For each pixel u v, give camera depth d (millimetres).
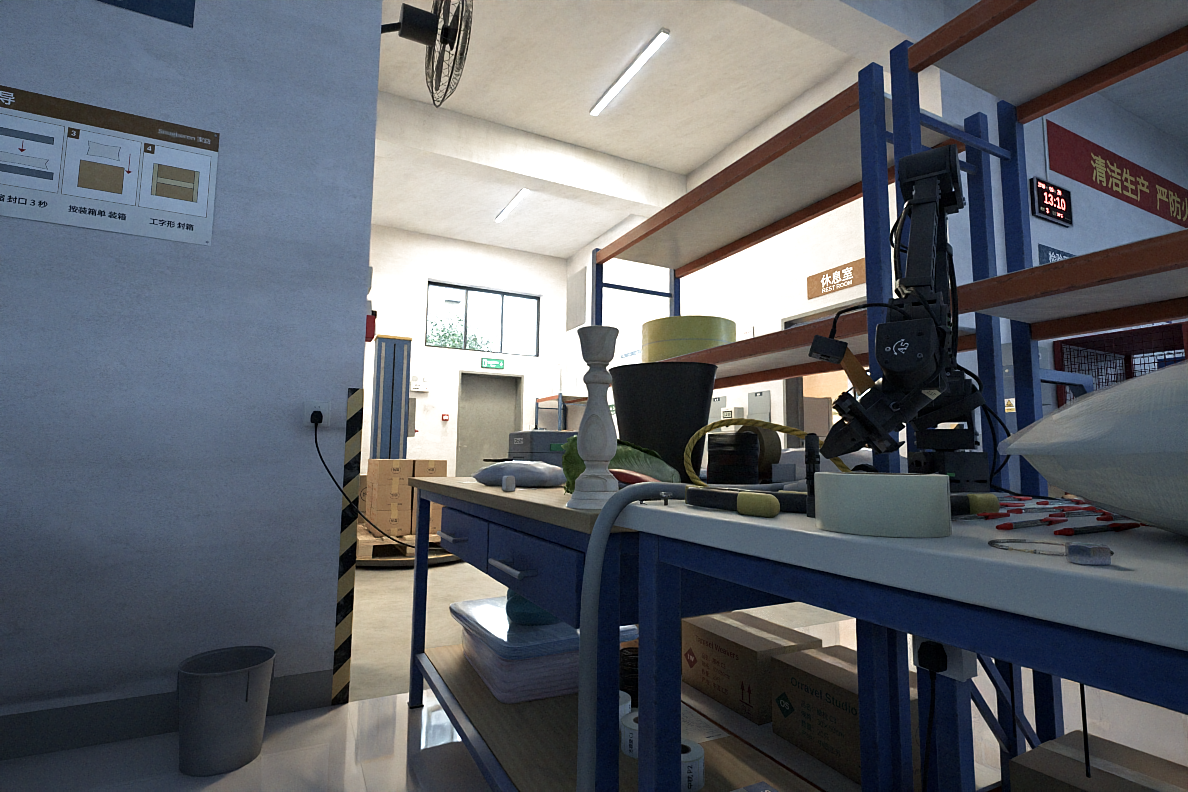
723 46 4559
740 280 5720
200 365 1928
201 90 1997
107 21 1893
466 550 1460
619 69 4843
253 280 2020
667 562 720
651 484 771
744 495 622
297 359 2061
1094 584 312
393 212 7749
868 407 735
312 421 2005
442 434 8330
